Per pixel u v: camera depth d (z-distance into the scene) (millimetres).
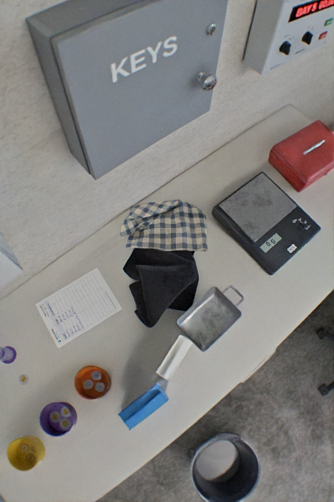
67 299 895
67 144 628
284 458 1508
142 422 783
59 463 734
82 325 869
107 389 777
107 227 986
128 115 541
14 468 672
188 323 881
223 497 1282
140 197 1012
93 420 780
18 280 885
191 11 440
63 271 929
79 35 361
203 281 931
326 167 1004
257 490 1445
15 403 786
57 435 713
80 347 850
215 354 854
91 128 506
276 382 1661
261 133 1148
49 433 715
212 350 858
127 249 961
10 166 568
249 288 926
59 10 380
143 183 957
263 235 936
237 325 885
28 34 400
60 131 589
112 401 800
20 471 671
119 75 457
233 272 943
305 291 927
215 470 1483
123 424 779
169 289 869
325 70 1203
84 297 898
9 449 696
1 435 751
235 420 1584
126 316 886
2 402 784
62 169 674
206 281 931
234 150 1113
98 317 879
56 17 373
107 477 727
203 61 554
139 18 396
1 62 406
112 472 732
